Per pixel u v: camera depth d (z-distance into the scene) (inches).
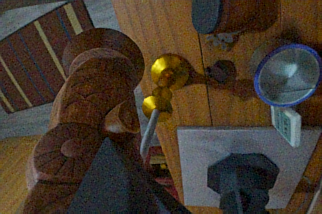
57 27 50.63
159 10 13.97
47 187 2.58
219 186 22.41
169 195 2.46
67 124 3.66
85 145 3.27
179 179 24.59
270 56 11.32
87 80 4.90
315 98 15.34
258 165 19.45
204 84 16.64
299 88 13.05
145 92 18.17
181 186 25.36
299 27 12.68
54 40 53.01
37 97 66.72
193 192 24.54
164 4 13.67
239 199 17.37
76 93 4.34
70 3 46.41
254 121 17.78
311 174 20.26
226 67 14.50
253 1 10.68
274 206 23.59
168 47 15.41
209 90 16.87
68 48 6.13
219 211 27.33
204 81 16.48
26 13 49.77
